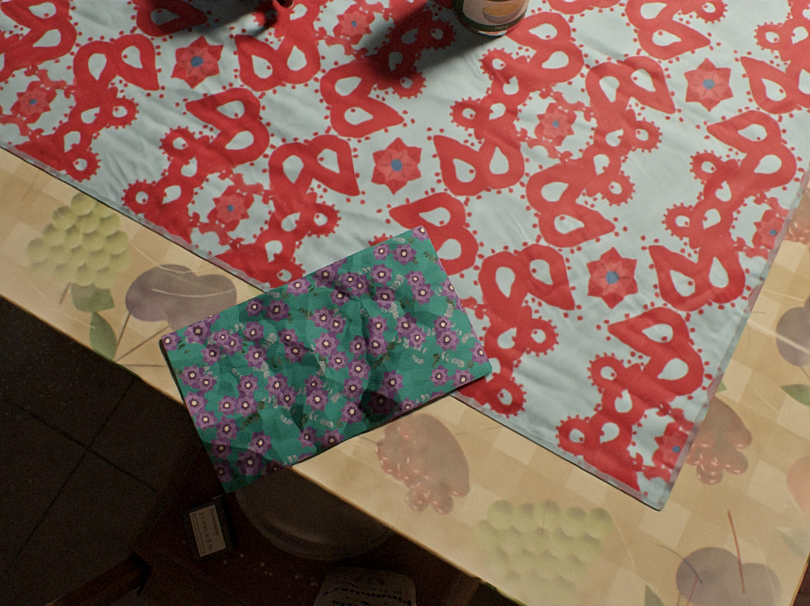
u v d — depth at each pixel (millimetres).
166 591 672
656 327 446
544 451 427
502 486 421
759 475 424
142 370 437
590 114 485
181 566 678
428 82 490
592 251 459
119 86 487
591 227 463
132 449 1151
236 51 495
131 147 475
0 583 1099
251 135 478
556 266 456
